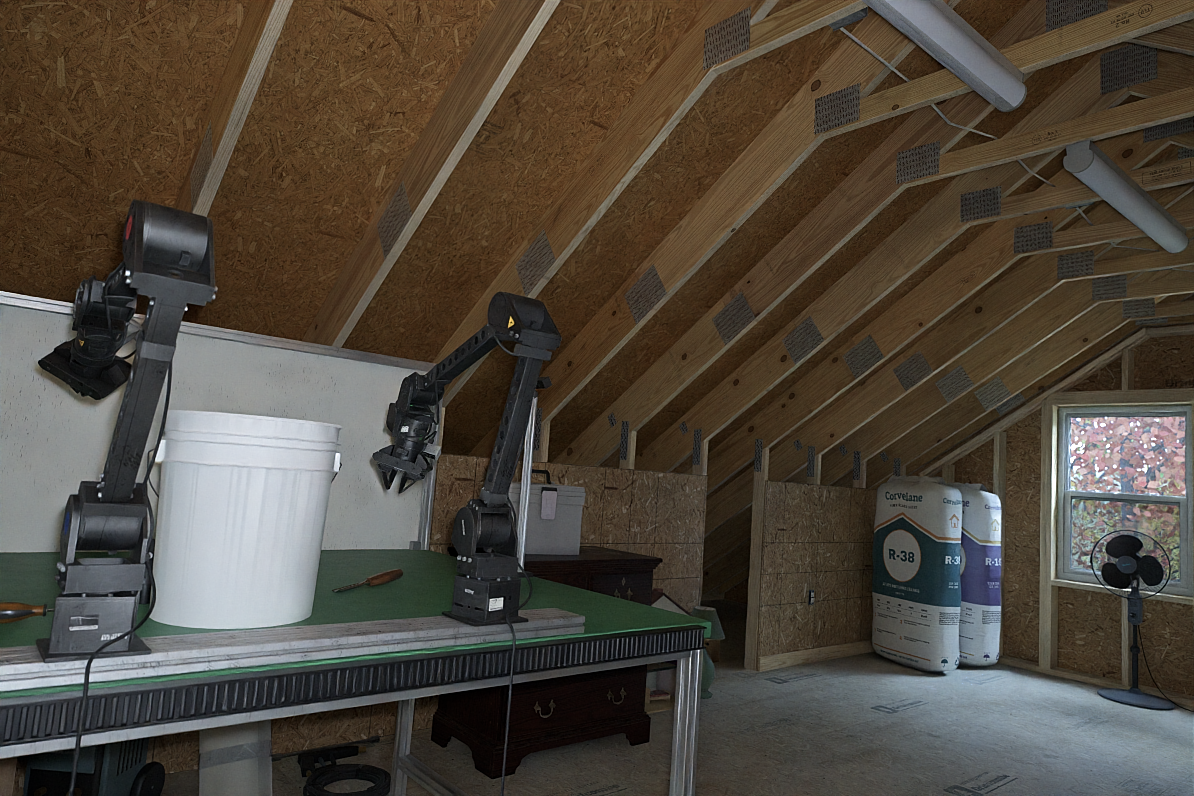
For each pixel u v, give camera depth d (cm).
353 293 284.8
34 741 86.3
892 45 263.7
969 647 545.8
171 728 98.8
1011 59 231.9
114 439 95.7
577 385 372.9
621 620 159.3
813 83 287.3
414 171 257.4
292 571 133.8
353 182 264.8
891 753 353.5
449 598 170.6
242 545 127.9
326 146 250.1
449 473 351.9
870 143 329.3
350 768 282.8
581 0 235.7
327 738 311.5
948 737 383.6
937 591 516.9
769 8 230.9
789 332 430.1
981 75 216.4
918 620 524.5
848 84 275.4
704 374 449.8
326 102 237.5
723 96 283.6
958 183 366.2
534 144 275.1
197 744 280.6
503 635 132.4
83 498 96.6
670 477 446.1
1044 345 555.2
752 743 353.4
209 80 220.9
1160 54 308.9
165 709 94.9
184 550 127.0
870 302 393.9
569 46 247.3
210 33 210.5
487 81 226.6
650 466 500.8
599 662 140.8
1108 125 264.8
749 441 518.3
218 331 221.2
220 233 265.2
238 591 127.5
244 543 128.1
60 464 198.2
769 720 390.2
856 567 571.8
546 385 215.3
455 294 327.3
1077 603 550.2
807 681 475.3
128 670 96.1
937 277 432.0
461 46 236.0
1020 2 290.2
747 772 317.2
